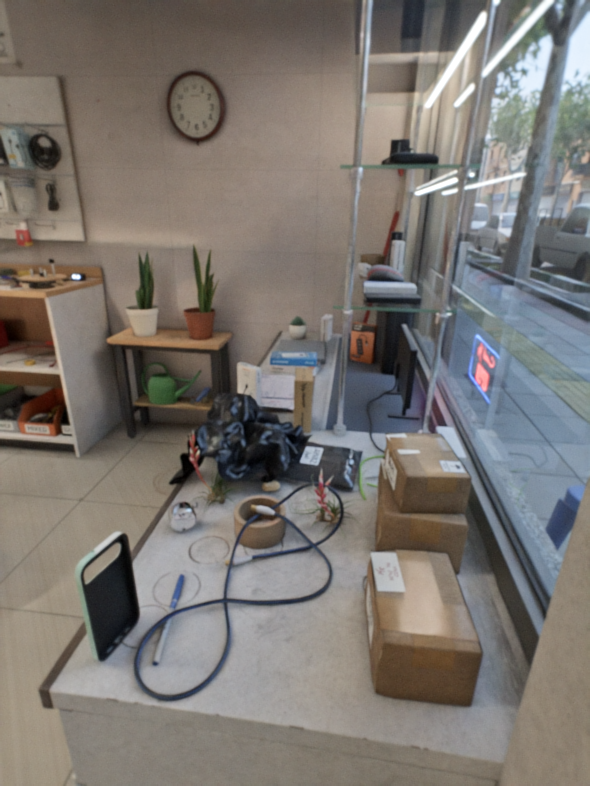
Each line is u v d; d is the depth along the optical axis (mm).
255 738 530
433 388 1097
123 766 585
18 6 2128
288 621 641
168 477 2282
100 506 2053
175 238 2423
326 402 1385
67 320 2276
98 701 543
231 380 2696
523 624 613
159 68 2138
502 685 562
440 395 1314
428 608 555
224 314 2546
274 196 2276
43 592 1594
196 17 2045
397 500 726
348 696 545
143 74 2156
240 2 2002
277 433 956
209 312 2362
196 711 527
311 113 2119
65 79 2211
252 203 2303
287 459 968
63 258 2552
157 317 2608
